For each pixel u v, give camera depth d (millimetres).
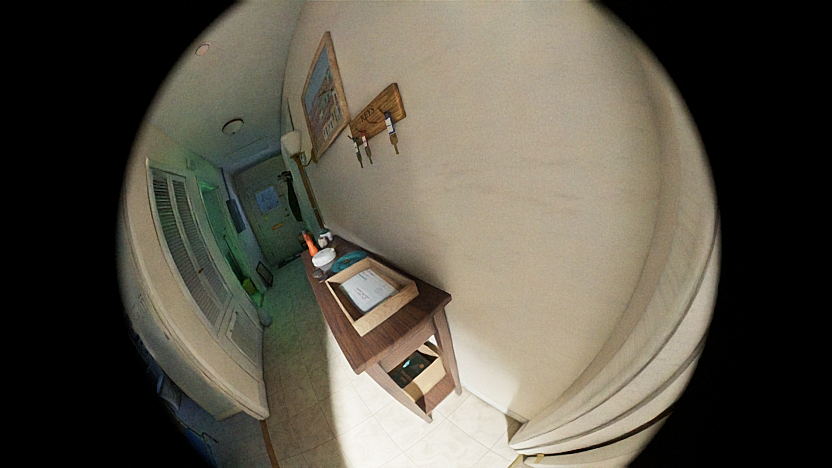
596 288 188
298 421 689
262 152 2554
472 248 368
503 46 128
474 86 197
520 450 347
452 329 611
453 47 172
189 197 809
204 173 1194
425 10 138
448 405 767
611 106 81
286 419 682
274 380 995
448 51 182
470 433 584
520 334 360
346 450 546
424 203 417
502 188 258
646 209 96
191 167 791
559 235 216
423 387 703
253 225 3262
